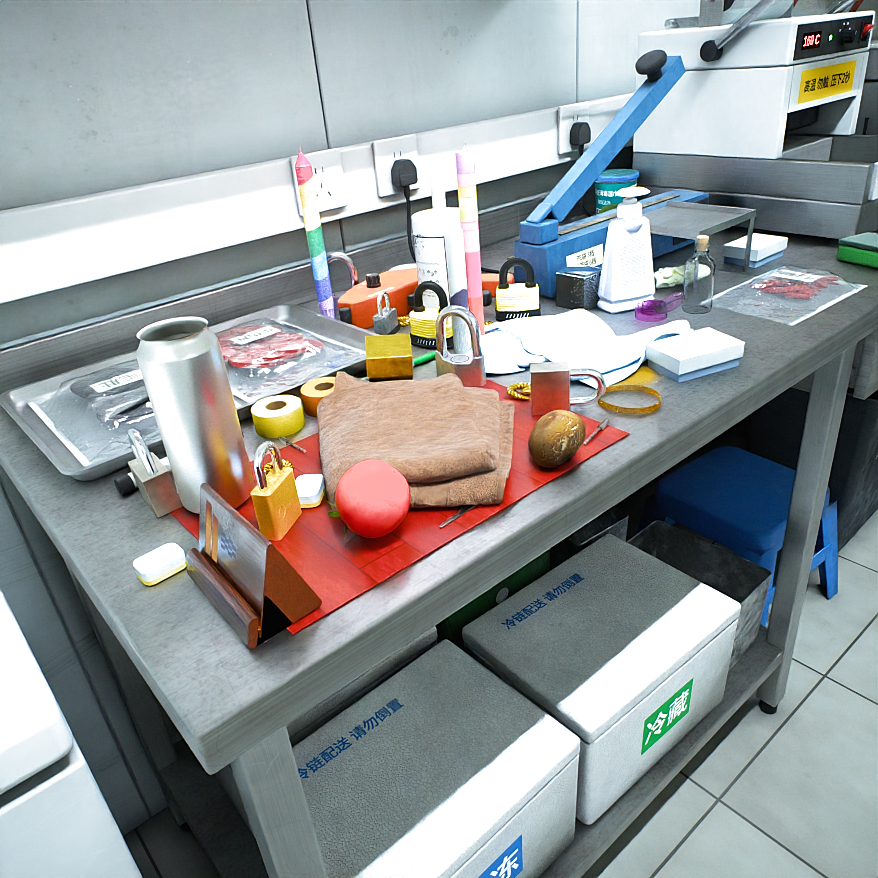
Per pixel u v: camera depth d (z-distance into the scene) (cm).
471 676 105.9
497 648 110.2
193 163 101.9
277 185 106.7
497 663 109.3
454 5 121.1
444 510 62.5
